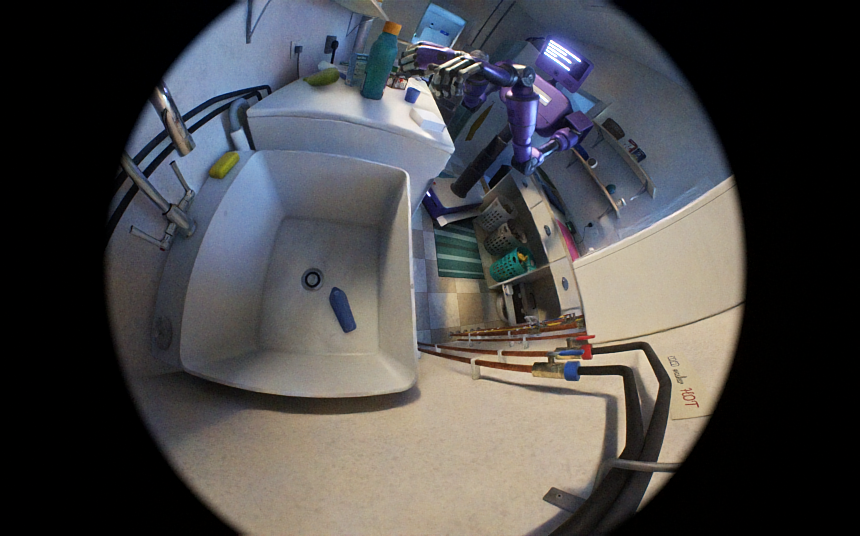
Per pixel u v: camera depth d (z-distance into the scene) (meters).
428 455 0.126
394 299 0.425
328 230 0.598
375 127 0.369
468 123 1.876
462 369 0.511
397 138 0.413
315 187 0.450
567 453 0.070
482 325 1.456
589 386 0.169
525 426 0.146
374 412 0.239
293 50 0.207
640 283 0.239
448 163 2.261
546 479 0.052
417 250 1.438
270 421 0.129
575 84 0.373
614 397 0.105
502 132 0.937
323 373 0.286
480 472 0.088
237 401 0.133
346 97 0.353
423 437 0.165
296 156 0.331
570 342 0.271
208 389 0.109
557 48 0.264
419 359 0.754
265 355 0.308
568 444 0.081
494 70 0.261
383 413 0.237
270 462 0.059
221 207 0.197
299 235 0.537
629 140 0.475
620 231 0.755
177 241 0.113
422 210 1.639
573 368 0.174
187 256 0.127
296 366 0.293
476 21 0.742
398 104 0.459
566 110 0.505
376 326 0.558
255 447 0.067
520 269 1.396
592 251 0.420
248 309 0.328
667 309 0.148
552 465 0.065
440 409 0.249
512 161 0.717
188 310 0.115
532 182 1.177
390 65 0.300
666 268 0.162
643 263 0.233
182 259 0.118
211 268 0.187
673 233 0.136
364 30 0.468
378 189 0.515
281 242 0.494
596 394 0.138
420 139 0.424
